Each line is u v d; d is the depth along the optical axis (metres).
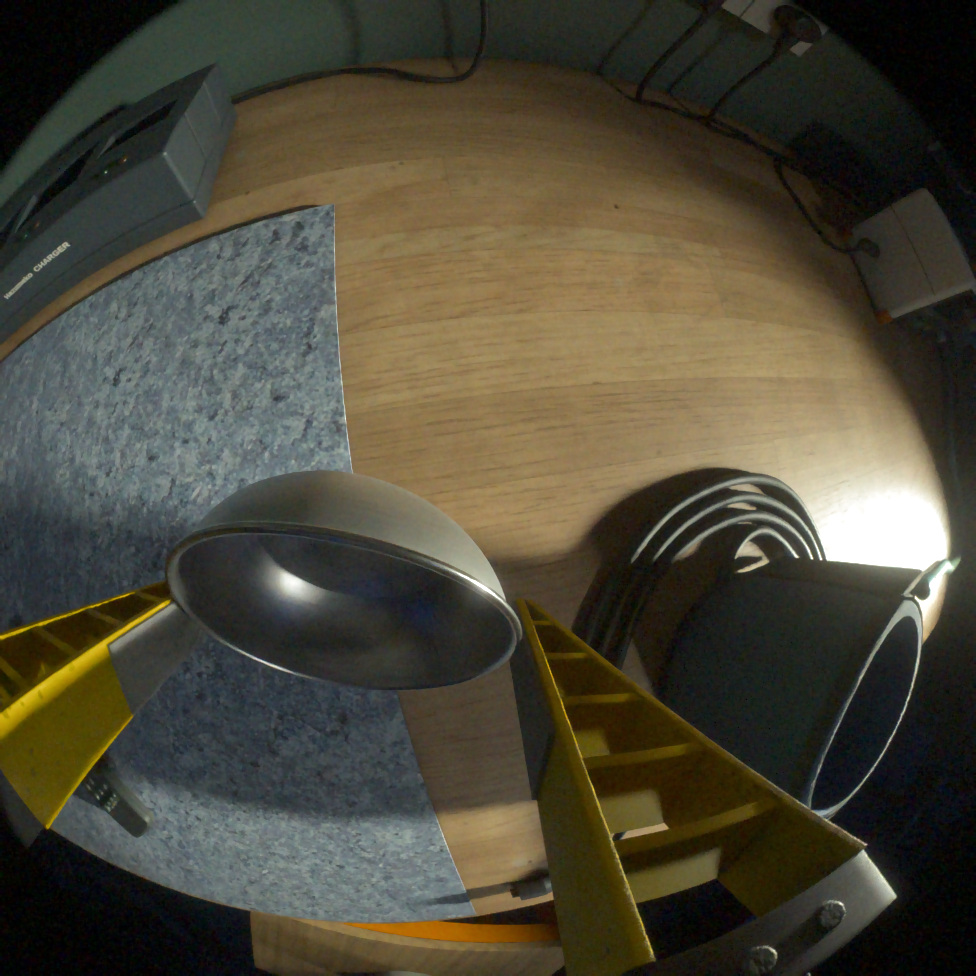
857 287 0.263
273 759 0.166
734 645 0.156
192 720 0.159
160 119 0.105
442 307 0.192
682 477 0.208
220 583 0.089
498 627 0.094
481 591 0.065
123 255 0.155
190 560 0.074
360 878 0.167
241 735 0.164
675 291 0.214
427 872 0.174
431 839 0.176
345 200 0.186
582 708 0.060
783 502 0.221
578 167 0.210
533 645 0.080
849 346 0.248
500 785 0.187
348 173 0.187
